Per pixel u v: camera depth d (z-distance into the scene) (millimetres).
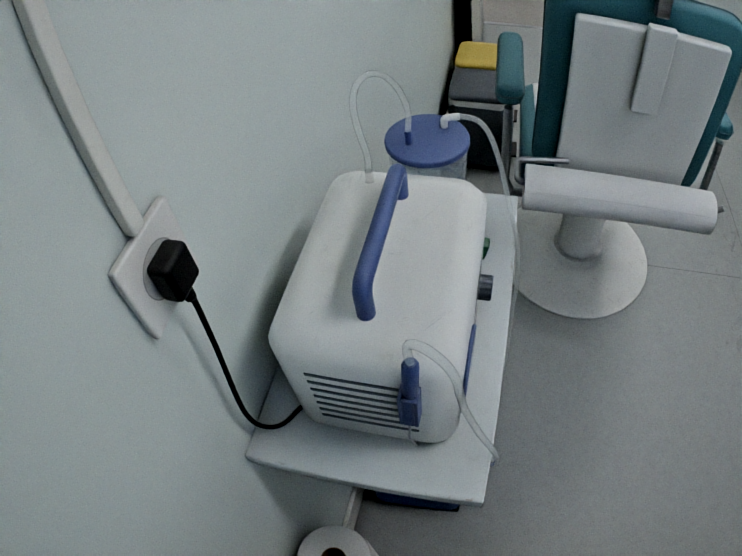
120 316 356
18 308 253
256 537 638
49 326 281
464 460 553
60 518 280
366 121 960
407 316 465
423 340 448
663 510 1102
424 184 577
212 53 427
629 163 1057
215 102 449
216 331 506
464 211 545
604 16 779
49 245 276
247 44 486
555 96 989
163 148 384
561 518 1162
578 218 1533
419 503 1197
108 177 309
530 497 1219
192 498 470
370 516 1249
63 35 252
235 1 445
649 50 763
